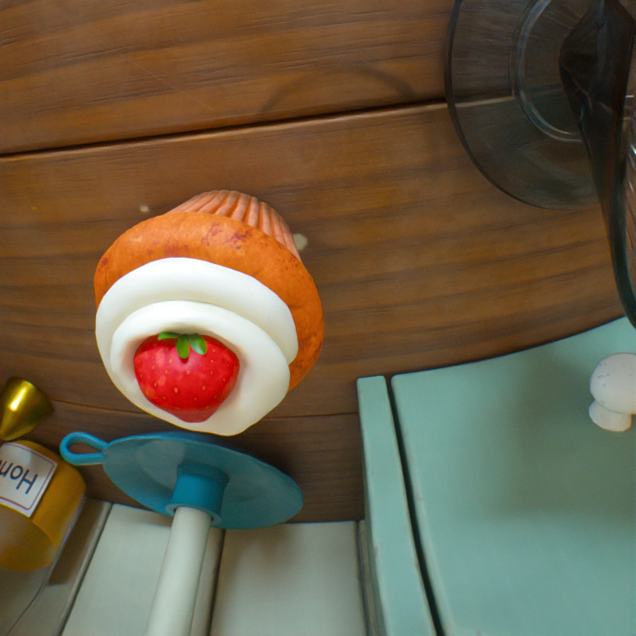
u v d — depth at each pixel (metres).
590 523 0.078
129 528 0.196
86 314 0.171
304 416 0.177
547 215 0.145
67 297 0.170
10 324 0.179
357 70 0.139
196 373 0.083
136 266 0.103
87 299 0.169
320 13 0.136
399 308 0.158
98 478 0.210
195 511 0.154
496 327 0.158
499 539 0.078
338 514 0.199
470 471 0.104
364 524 0.194
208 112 0.146
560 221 0.146
